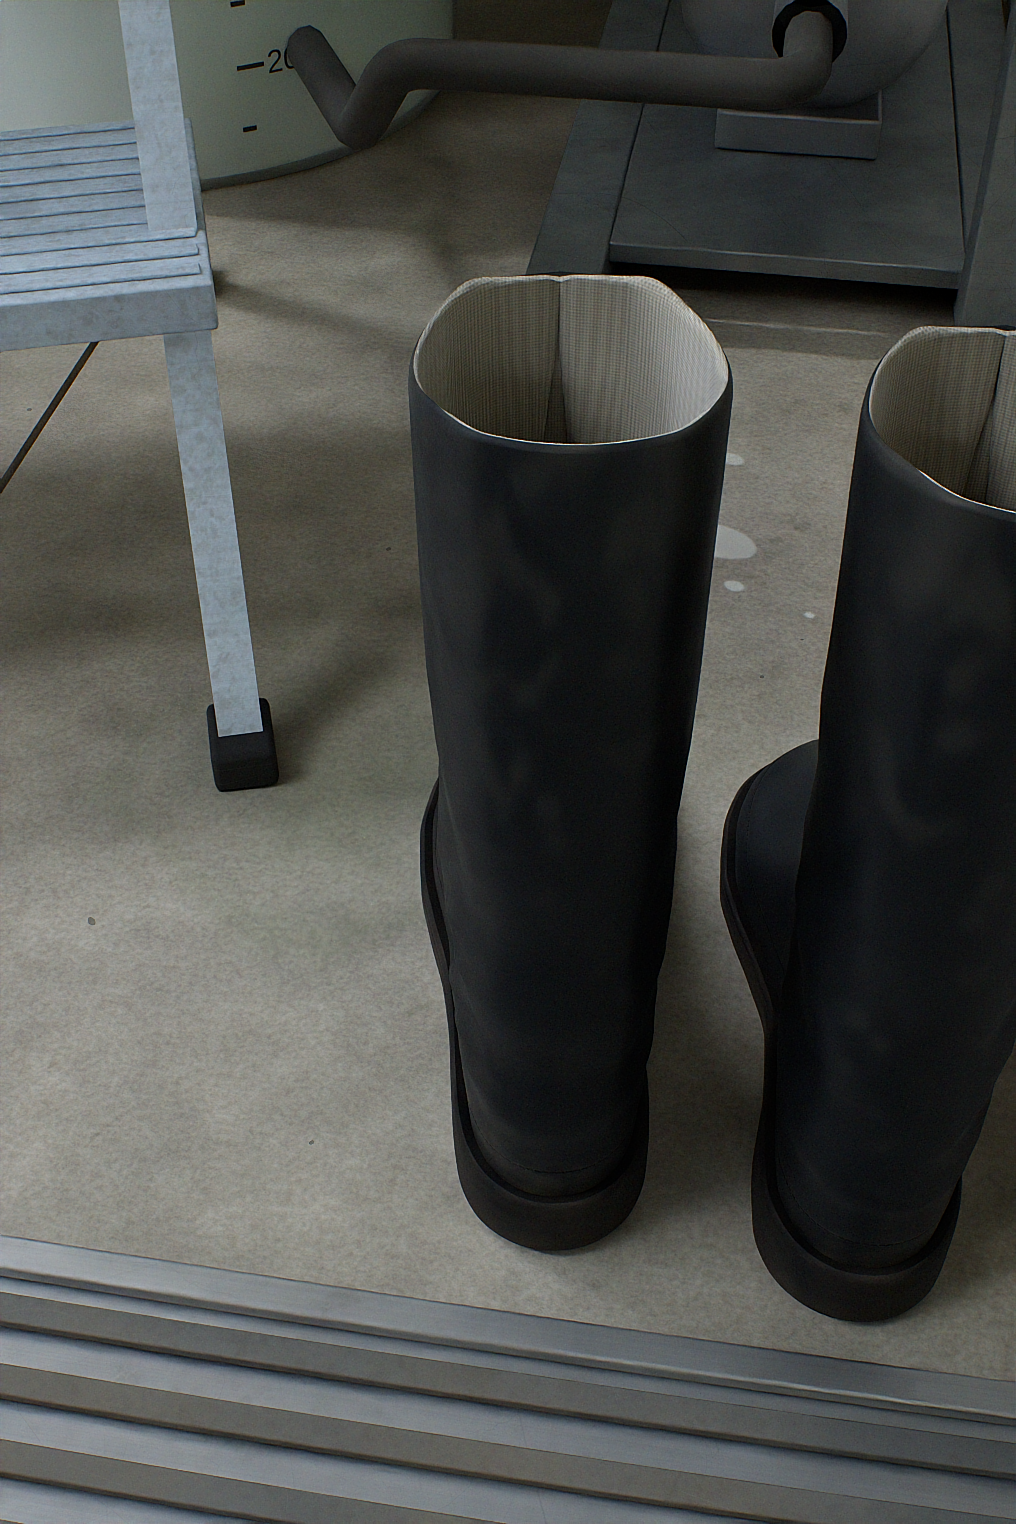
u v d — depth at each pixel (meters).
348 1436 0.616
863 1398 0.626
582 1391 0.628
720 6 1.214
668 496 0.435
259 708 0.861
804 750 0.816
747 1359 0.636
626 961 0.576
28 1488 0.609
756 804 0.803
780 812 0.788
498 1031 0.595
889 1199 0.600
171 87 0.773
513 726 0.488
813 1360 0.635
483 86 1.095
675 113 1.334
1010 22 0.967
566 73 1.079
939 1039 0.541
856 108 1.270
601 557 0.443
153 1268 0.664
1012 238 1.027
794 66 1.067
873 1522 0.592
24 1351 0.647
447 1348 0.648
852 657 0.476
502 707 0.484
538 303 0.526
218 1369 0.642
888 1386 0.628
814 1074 0.592
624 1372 0.641
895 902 0.500
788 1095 0.616
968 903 0.491
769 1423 0.618
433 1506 0.605
